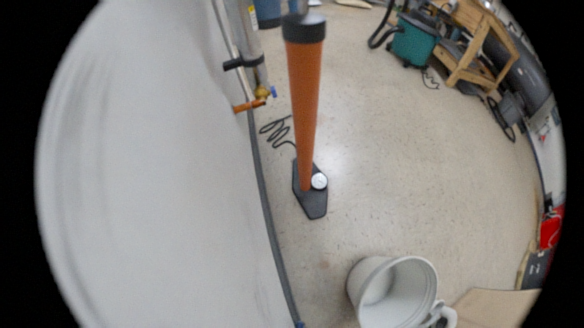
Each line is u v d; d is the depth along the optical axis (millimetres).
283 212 605
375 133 707
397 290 445
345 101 772
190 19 157
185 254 117
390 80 841
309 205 595
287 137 708
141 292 52
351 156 671
